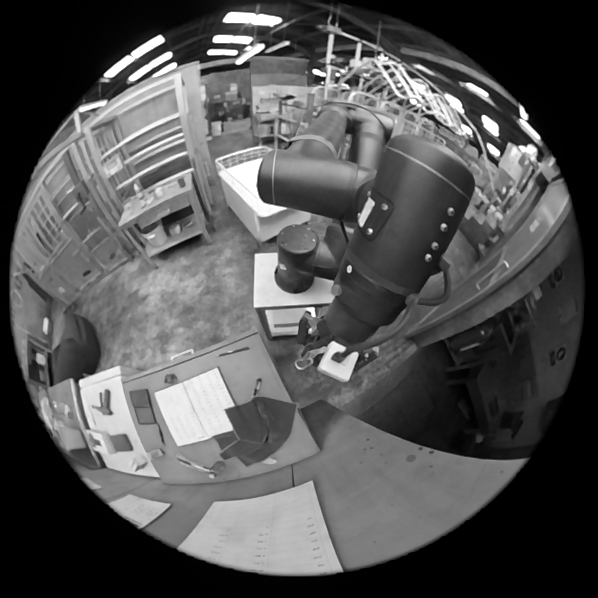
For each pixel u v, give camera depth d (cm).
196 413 44.5
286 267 71.5
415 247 12.5
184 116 85.7
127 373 54.8
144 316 144.7
